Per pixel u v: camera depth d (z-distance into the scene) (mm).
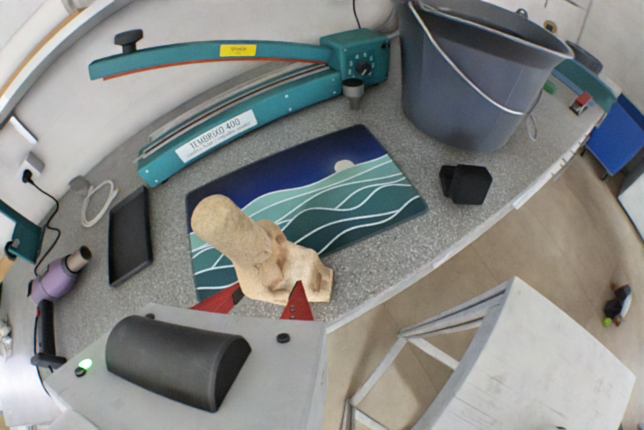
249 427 54
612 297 816
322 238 322
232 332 103
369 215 328
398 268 293
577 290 930
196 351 67
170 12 358
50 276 286
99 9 155
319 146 399
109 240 368
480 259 1152
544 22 698
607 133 953
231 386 70
